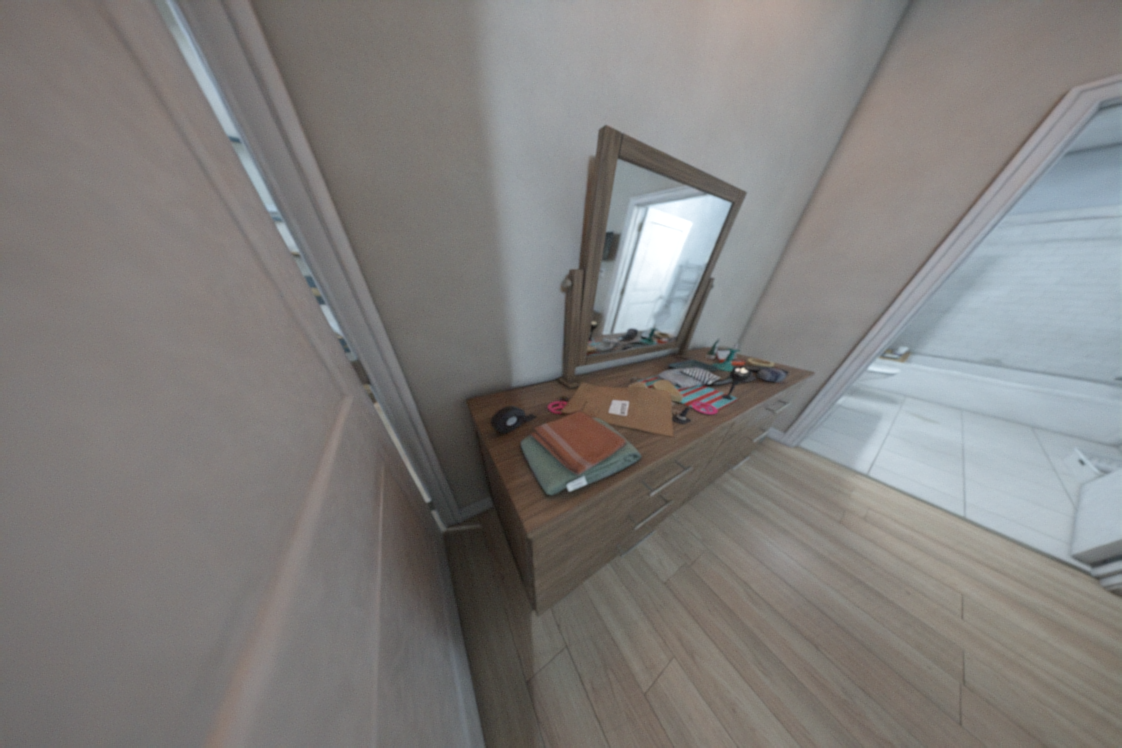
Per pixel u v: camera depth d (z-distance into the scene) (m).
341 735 0.172
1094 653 0.691
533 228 0.584
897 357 2.425
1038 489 1.268
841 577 0.854
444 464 0.815
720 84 0.650
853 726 0.563
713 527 1.015
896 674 0.642
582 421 0.525
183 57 0.275
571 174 0.568
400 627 0.326
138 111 0.188
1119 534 0.880
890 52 0.924
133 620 0.097
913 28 0.876
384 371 0.560
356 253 0.445
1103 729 0.570
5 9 0.125
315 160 0.366
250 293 0.251
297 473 0.233
